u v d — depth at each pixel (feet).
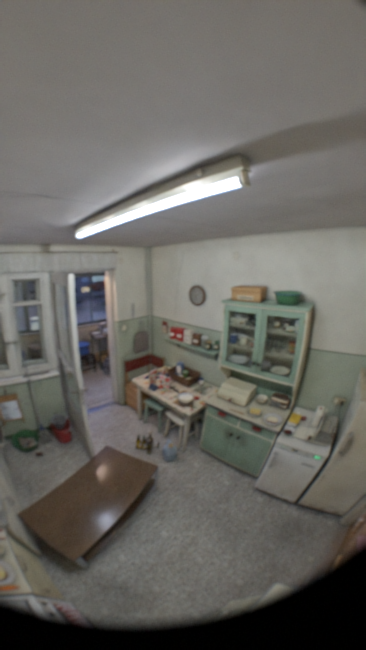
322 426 3.308
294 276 5.274
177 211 3.742
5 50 0.459
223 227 5.341
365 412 1.932
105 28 0.462
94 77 0.770
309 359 4.706
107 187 2.470
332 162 1.279
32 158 1.558
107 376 13.389
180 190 2.255
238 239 6.866
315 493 2.005
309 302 4.809
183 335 8.665
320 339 4.487
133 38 0.527
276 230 5.455
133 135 1.373
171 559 1.710
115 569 1.410
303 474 2.611
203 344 7.723
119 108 1.052
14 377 7.185
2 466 3.830
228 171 1.673
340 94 0.511
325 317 4.415
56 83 0.771
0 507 1.796
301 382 4.804
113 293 10.008
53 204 2.987
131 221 4.577
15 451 5.793
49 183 2.175
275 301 5.521
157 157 1.733
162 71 0.739
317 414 3.482
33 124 1.097
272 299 5.897
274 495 3.003
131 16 0.403
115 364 10.148
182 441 7.012
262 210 3.390
